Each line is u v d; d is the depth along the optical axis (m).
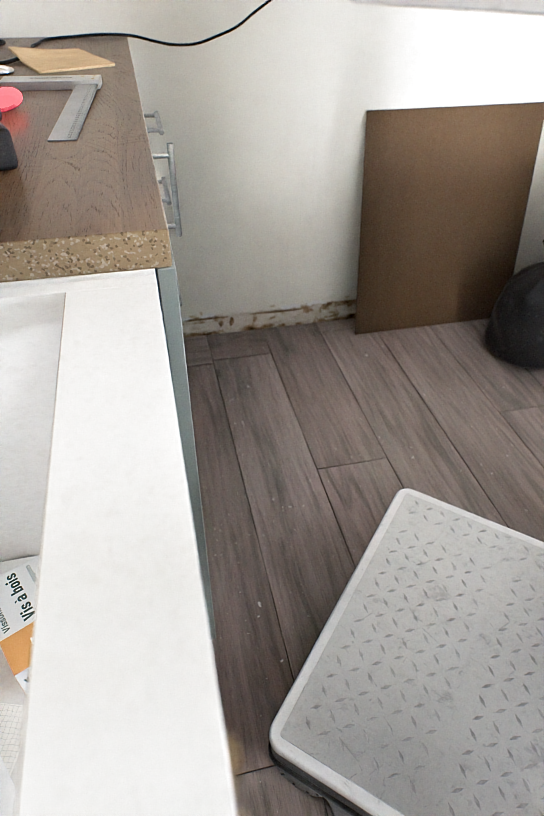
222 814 0.210
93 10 1.376
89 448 0.353
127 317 0.468
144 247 0.520
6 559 0.707
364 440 1.616
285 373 1.855
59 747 0.226
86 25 1.392
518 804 0.794
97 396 0.391
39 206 0.553
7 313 0.499
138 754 0.225
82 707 0.238
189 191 1.701
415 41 1.577
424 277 1.979
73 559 0.292
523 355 1.819
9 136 0.612
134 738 0.229
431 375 1.853
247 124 1.617
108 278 0.531
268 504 1.435
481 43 1.618
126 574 0.286
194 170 1.665
